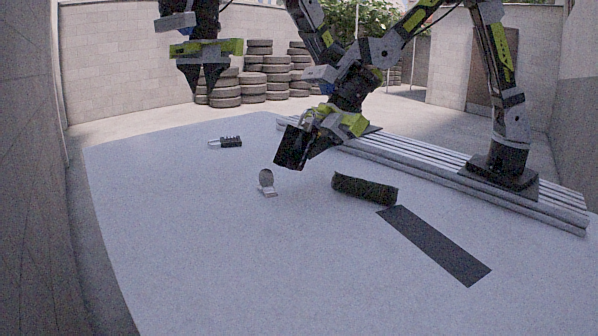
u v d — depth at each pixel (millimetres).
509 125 470
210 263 350
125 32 4273
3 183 434
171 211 462
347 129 458
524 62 4599
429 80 6388
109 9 3892
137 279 305
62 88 3734
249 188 557
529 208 448
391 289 313
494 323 242
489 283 304
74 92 3924
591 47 1612
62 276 768
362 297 303
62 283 725
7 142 522
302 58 6821
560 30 3775
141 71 4758
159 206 474
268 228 433
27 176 695
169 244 378
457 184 559
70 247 1216
